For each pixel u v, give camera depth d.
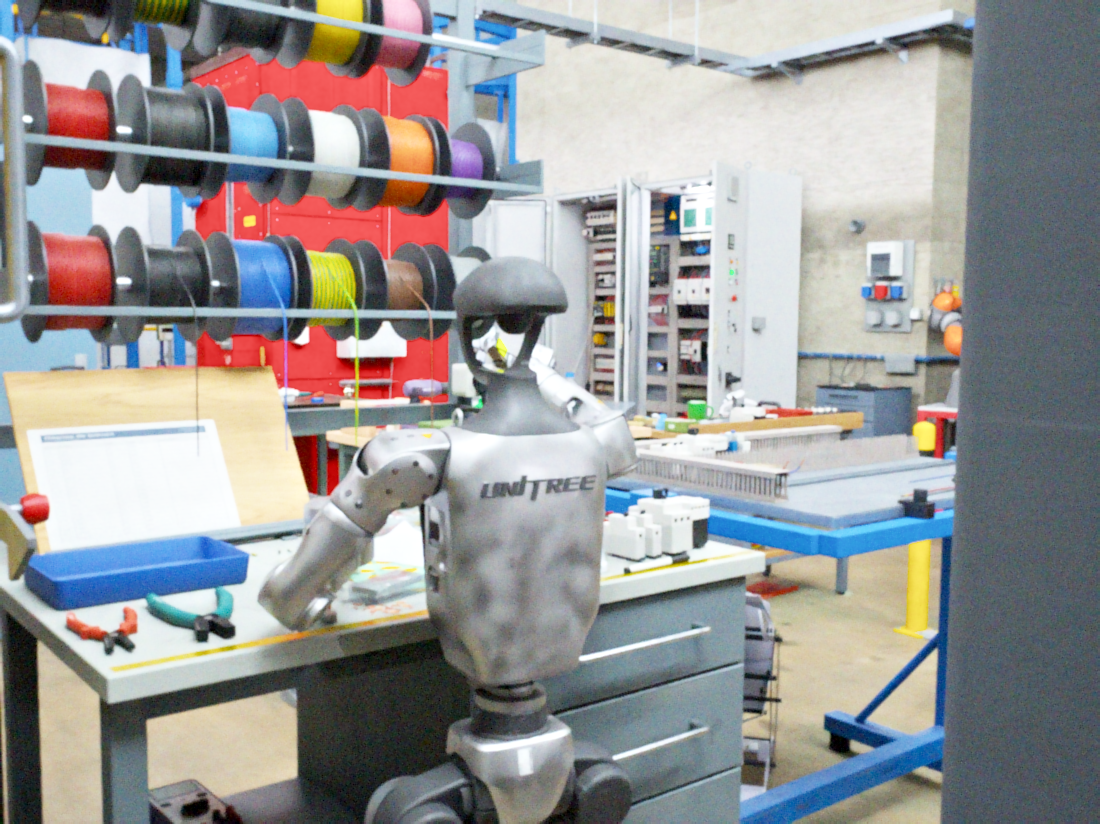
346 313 1.861
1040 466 0.089
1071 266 0.087
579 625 1.279
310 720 1.837
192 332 1.839
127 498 1.703
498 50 2.013
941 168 6.629
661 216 8.180
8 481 4.163
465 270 2.112
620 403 6.394
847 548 1.918
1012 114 0.090
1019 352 0.090
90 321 1.708
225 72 5.887
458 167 2.089
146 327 11.268
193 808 1.626
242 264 1.822
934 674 3.910
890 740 3.051
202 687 1.232
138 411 1.778
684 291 7.802
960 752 0.096
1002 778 0.093
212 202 6.113
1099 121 0.084
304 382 5.696
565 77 9.226
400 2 1.994
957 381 6.054
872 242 6.912
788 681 3.818
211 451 1.826
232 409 1.885
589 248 8.689
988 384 0.092
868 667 3.981
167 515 1.730
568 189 9.264
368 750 1.681
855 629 4.471
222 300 1.855
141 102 1.706
